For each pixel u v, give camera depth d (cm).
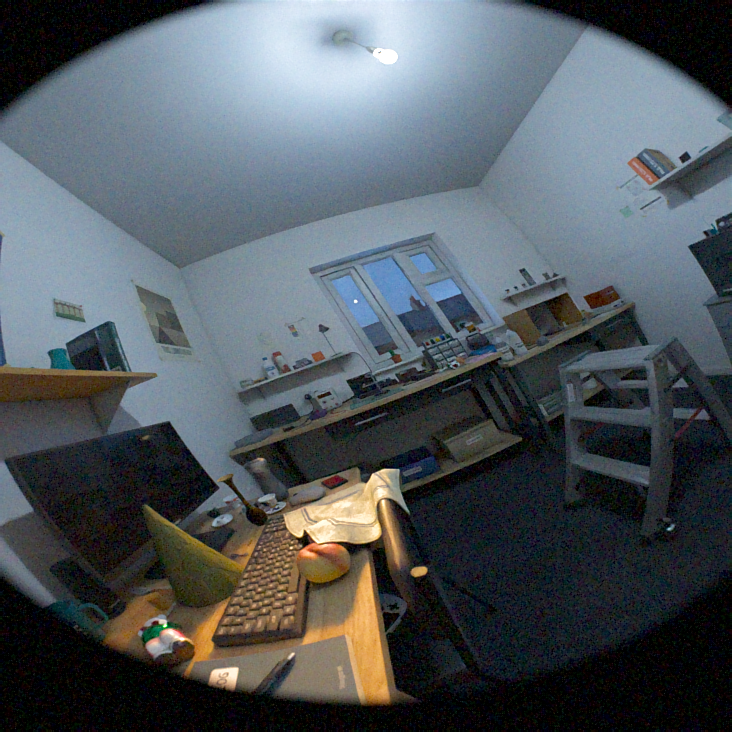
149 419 91.1
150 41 37.2
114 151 80.4
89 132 64.0
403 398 142.9
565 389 101.6
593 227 163.9
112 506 38.7
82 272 88.3
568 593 49.6
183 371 138.0
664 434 60.3
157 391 106.5
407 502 159.0
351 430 138.6
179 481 62.7
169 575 29.8
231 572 34.9
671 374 158.2
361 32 58.8
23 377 35.5
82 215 96.1
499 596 59.8
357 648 16.3
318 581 30.1
